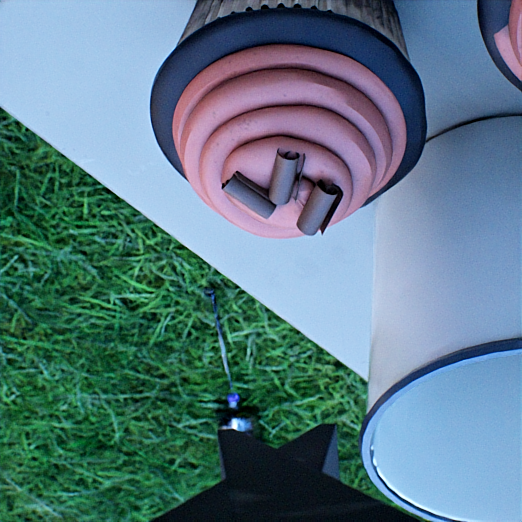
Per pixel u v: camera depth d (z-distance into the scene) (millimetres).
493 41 258
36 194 1392
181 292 1486
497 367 361
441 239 299
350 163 264
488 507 328
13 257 1479
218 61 266
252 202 263
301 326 395
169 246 1429
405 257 307
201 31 267
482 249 289
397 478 316
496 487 332
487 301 277
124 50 316
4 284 1492
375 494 1815
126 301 1525
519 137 312
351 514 79
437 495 325
